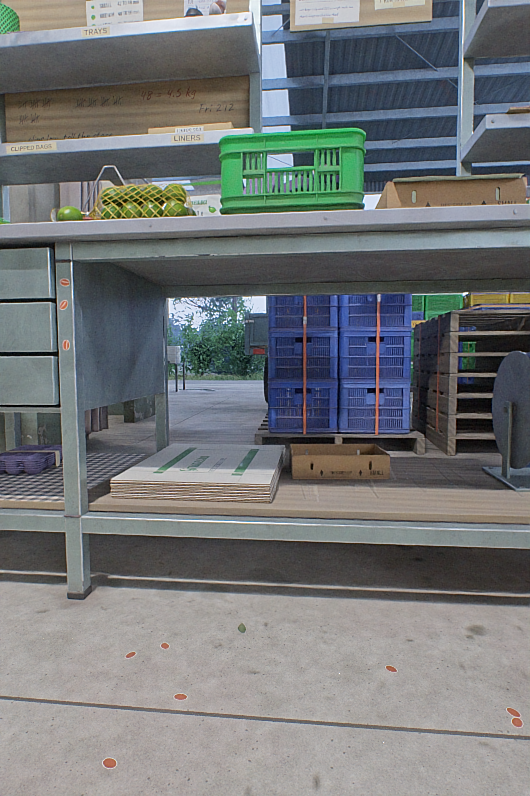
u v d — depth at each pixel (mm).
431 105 6821
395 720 756
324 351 2834
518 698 802
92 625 1033
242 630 1010
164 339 1769
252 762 678
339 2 1588
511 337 3113
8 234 1040
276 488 1297
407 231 998
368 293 1679
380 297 2771
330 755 689
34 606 1113
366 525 1058
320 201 963
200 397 7152
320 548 1447
